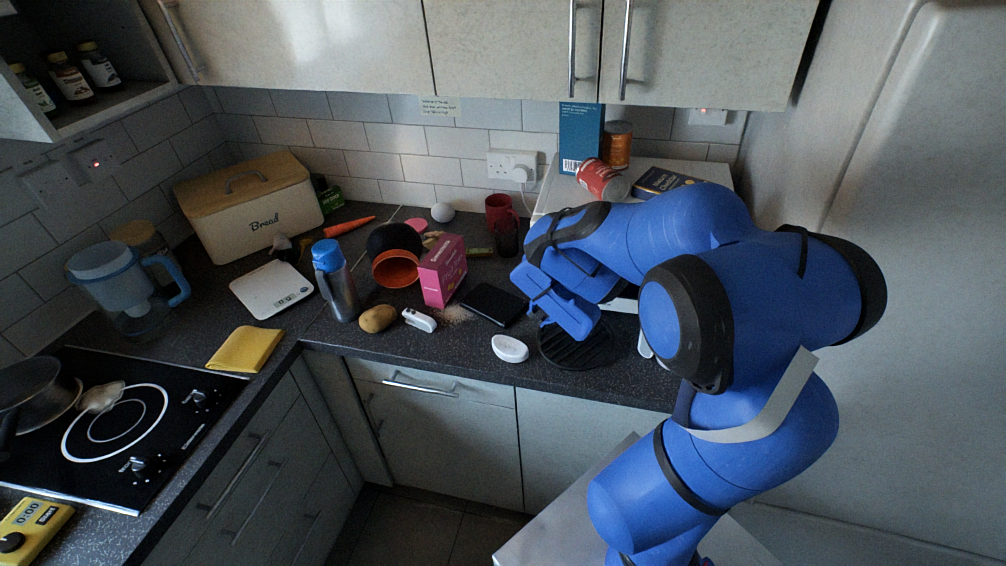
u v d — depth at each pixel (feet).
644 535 1.895
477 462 4.782
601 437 4.000
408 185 5.270
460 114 4.592
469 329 3.942
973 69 1.689
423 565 5.332
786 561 4.034
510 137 4.620
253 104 5.105
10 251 3.762
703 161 4.136
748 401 1.383
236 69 3.630
